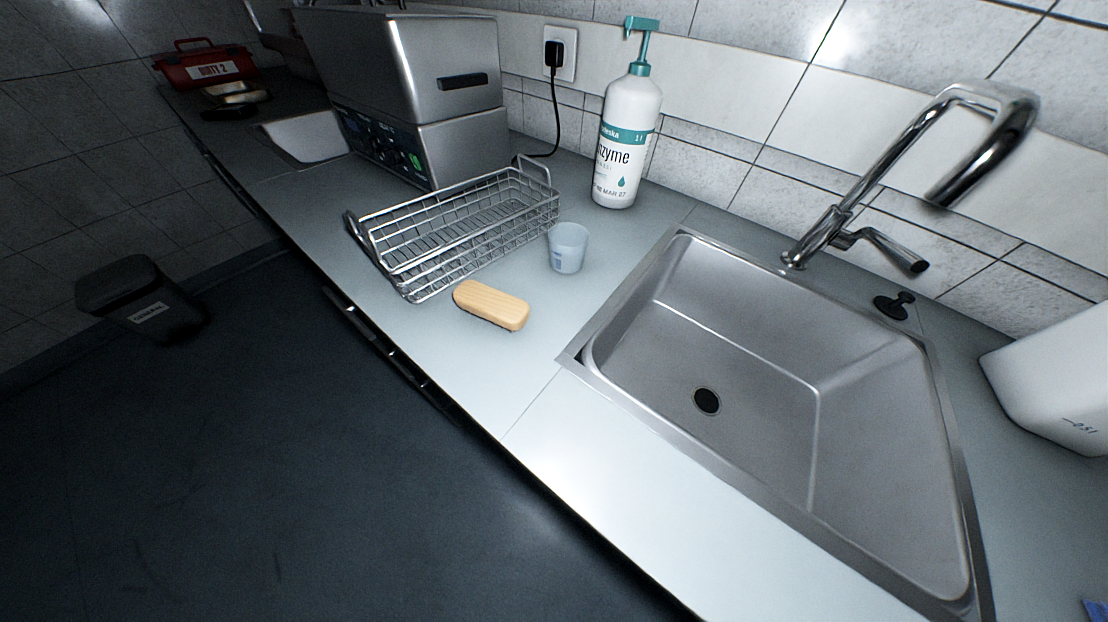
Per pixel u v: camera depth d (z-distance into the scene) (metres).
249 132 0.632
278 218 0.414
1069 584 0.188
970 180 0.176
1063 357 0.262
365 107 0.427
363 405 1.063
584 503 0.214
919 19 0.281
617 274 0.396
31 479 0.735
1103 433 0.239
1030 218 0.291
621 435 0.251
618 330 0.448
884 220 0.415
